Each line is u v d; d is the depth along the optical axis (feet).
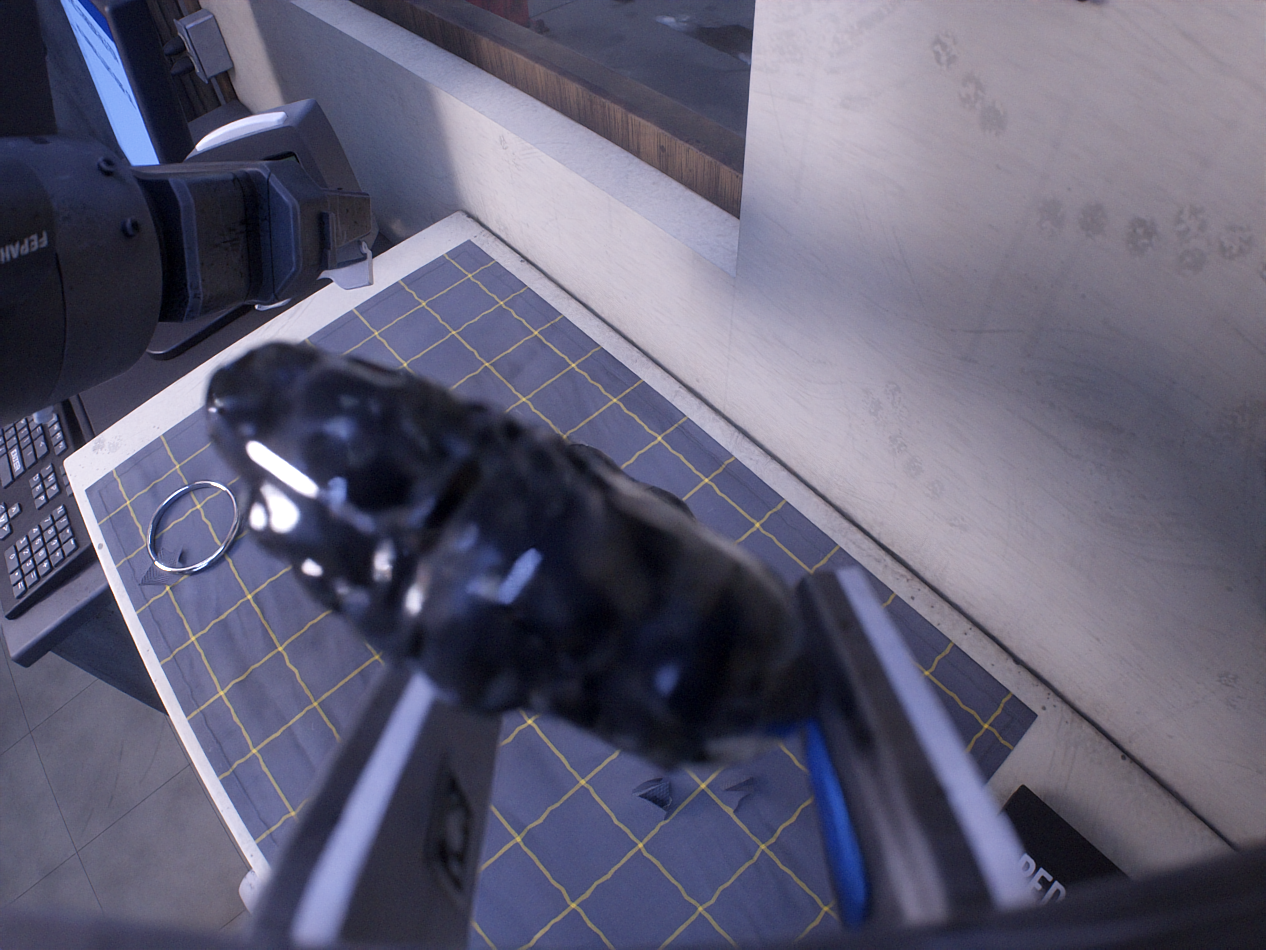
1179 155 0.687
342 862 0.169
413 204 2.656
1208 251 0.723
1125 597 1.132
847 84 0.978
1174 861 1.192
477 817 0.277
